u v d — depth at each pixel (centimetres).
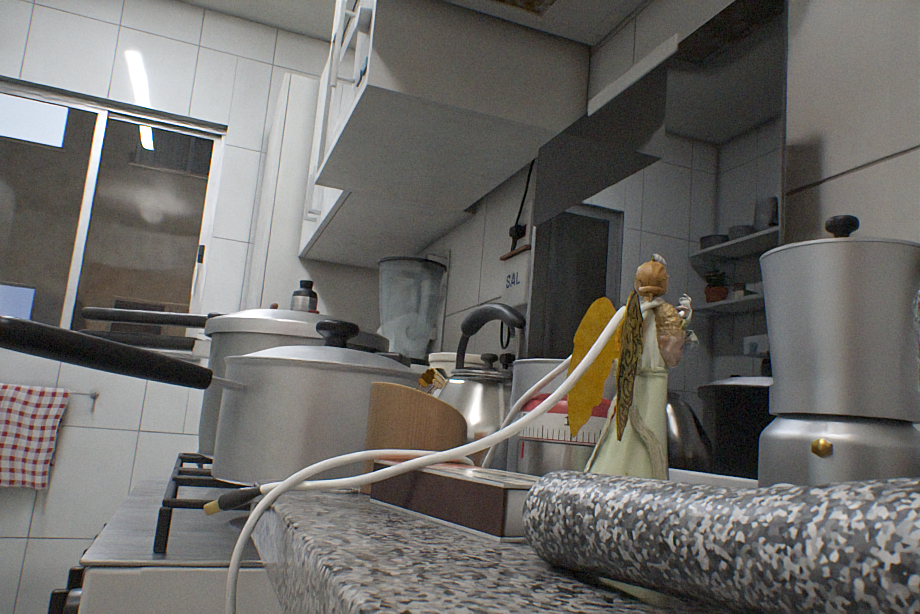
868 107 70.8
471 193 160.6
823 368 38.2
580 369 29.9
